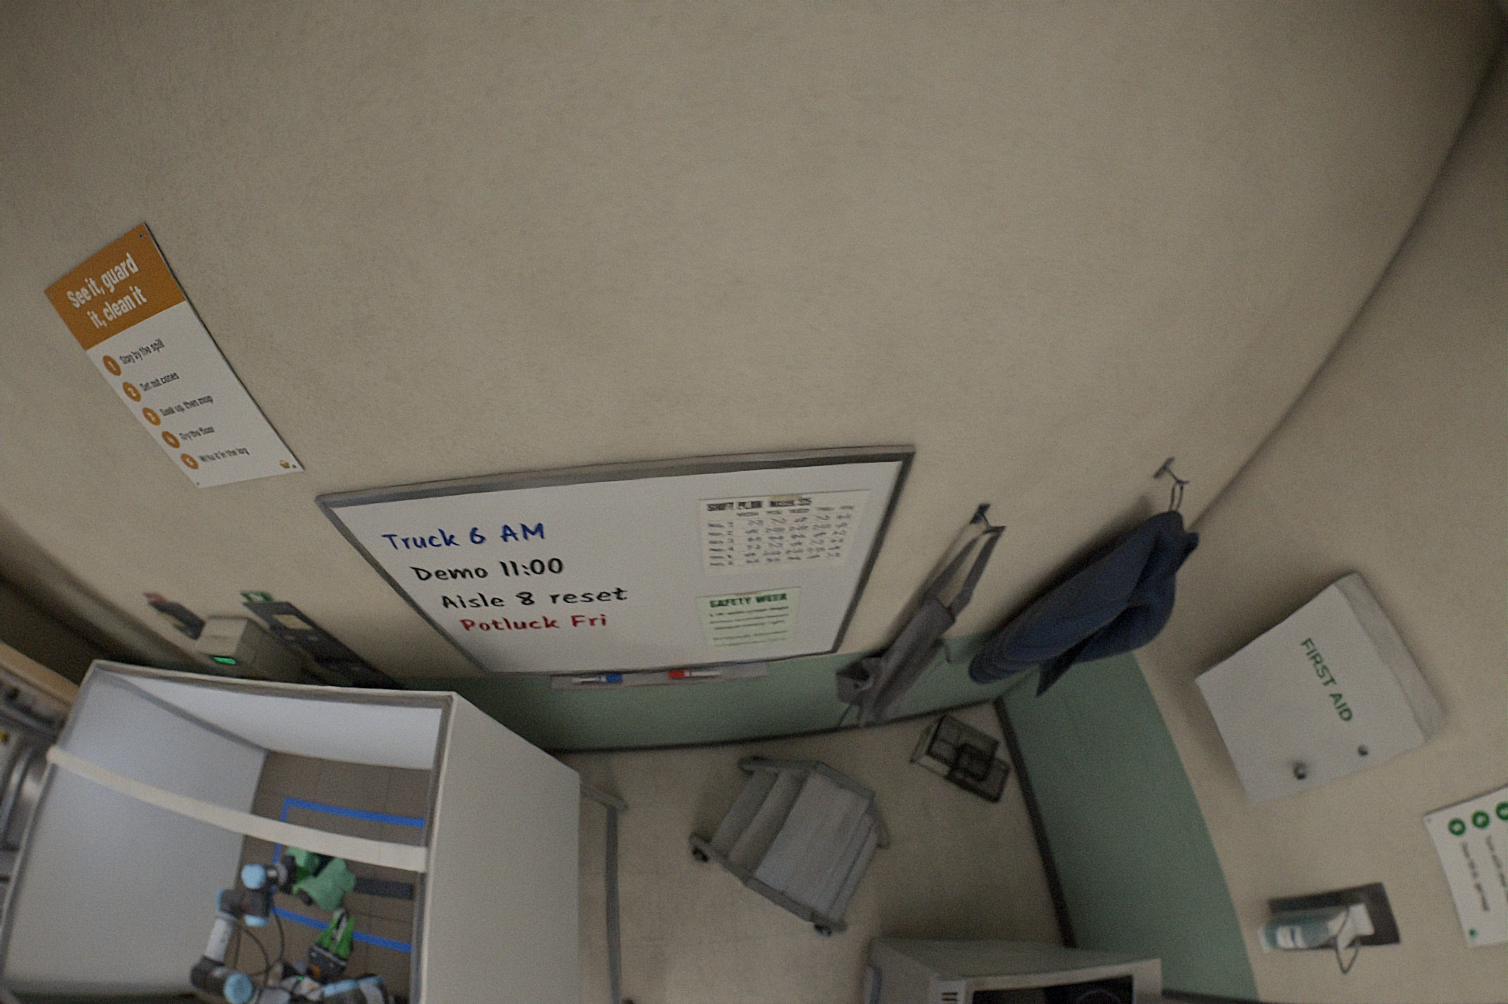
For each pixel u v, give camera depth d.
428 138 0.314
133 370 0.371
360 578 0.811
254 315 0.389
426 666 1.156
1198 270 0.464
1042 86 0.317
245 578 0.772
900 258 0.468
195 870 0.745
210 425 0.475
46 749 0.975
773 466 0.676
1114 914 1.131
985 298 0.509
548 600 0.904
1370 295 0.451
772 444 0.667
